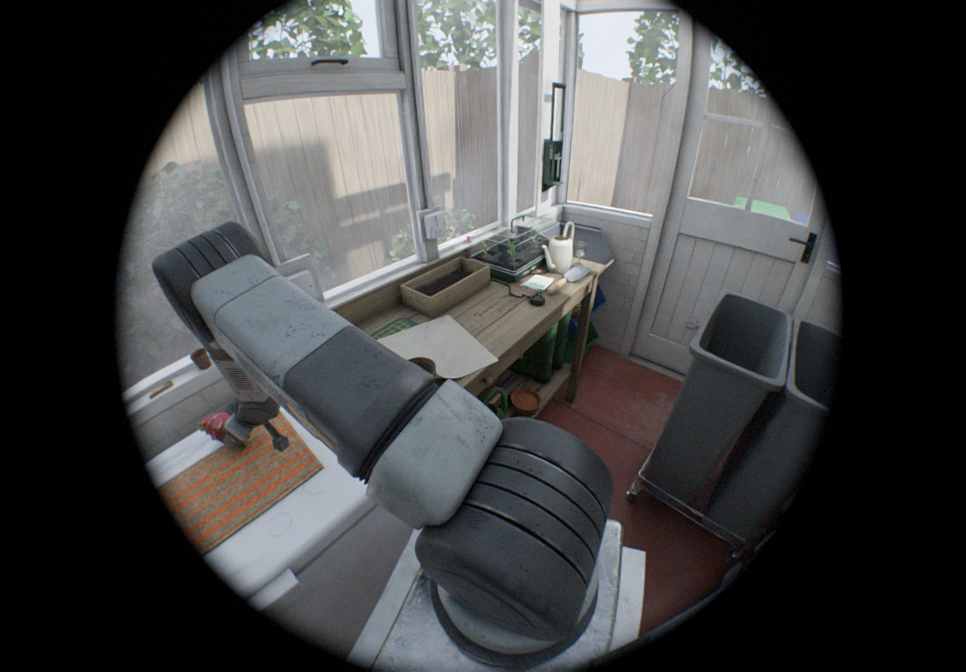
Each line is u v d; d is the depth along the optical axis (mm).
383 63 897
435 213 1203
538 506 183
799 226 1265
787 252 1350
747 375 793
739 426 886
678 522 1253
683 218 1628
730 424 902
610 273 2004
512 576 151
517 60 1291
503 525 172
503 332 1024
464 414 220
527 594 147
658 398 1861
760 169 1294
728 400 877
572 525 179
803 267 1319
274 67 686
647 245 1781
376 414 200
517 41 1250
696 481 1081
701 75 1274
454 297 1154
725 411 897
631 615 421
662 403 1826
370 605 756
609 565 305
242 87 636
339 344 239
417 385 222
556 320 1250
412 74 962
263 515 555
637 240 1803
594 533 188
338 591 629
